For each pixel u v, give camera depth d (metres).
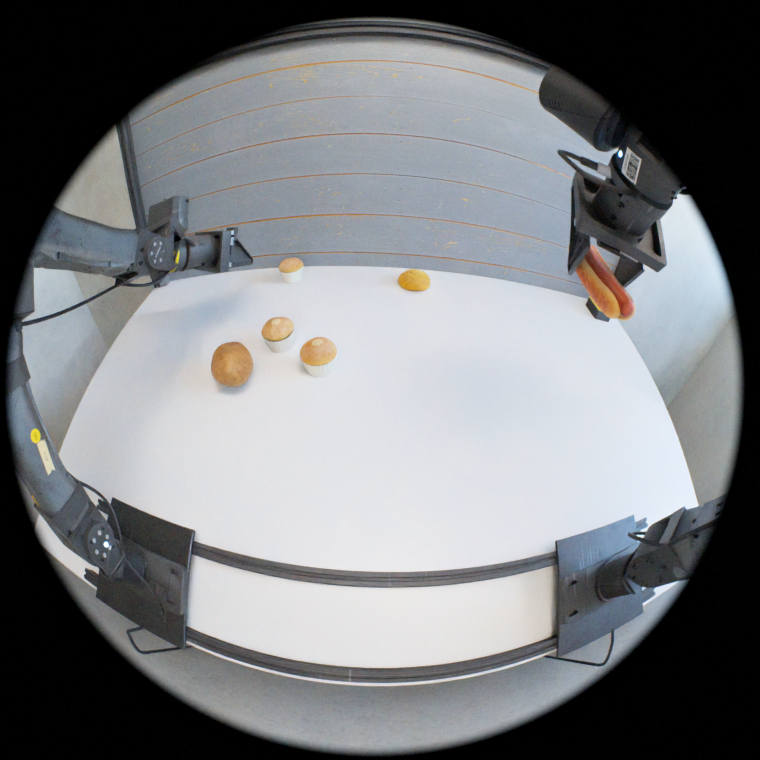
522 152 0.448
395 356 0.535
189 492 0.354
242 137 0.437
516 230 0.624
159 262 0.287
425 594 0.289
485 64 0.271
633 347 0.614
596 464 0.394
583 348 0.583
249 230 0.649
